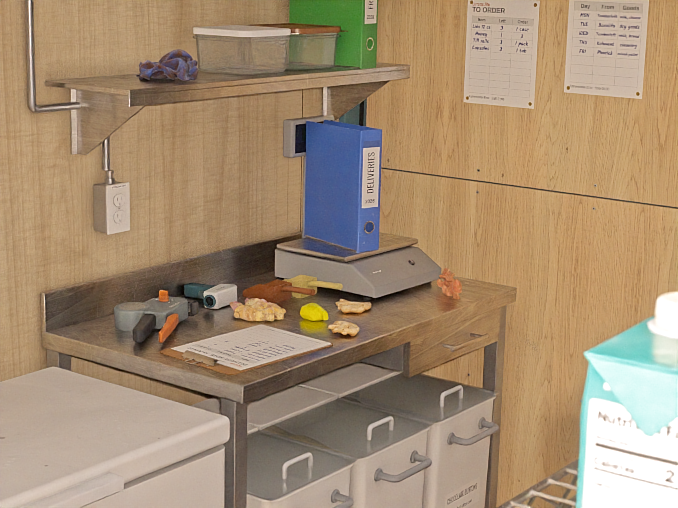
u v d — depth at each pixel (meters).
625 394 0.517
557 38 3.459
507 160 3.605
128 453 2.452
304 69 3.379
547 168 3.536
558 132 3.500
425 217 3.794
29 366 3.031
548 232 3.565
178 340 2.990
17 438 2.510
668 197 3.346
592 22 3.393
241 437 2.748
